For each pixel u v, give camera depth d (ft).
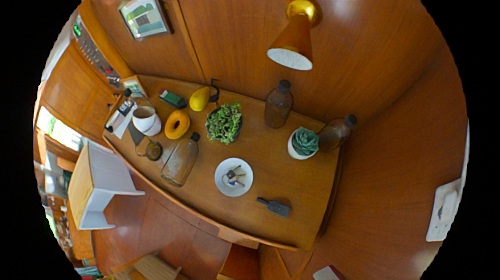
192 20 0.778
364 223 0.660
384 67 0.531
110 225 3.446
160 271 2.607
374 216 0.595
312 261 0.979
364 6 0.279
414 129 0.431
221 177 1.233
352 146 1.296
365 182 0.875
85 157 2.186
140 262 2.407
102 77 3.032
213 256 3.850
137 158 1.334
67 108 1.497
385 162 0.698
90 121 3.074
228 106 1.177
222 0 0.581
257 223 1.116
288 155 1.337
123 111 1.490
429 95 0.256
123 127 1.497
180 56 1.258
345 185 1.177
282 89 0.937
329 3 0.395
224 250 3.967
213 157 1.340
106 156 3.362
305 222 1.099
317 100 1.202
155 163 1.316
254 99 1.571
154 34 0.901
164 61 1.406
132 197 4.534
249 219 1.131
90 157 2.350
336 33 0.556
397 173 0.532
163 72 1.670
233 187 1.214
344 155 1.422
